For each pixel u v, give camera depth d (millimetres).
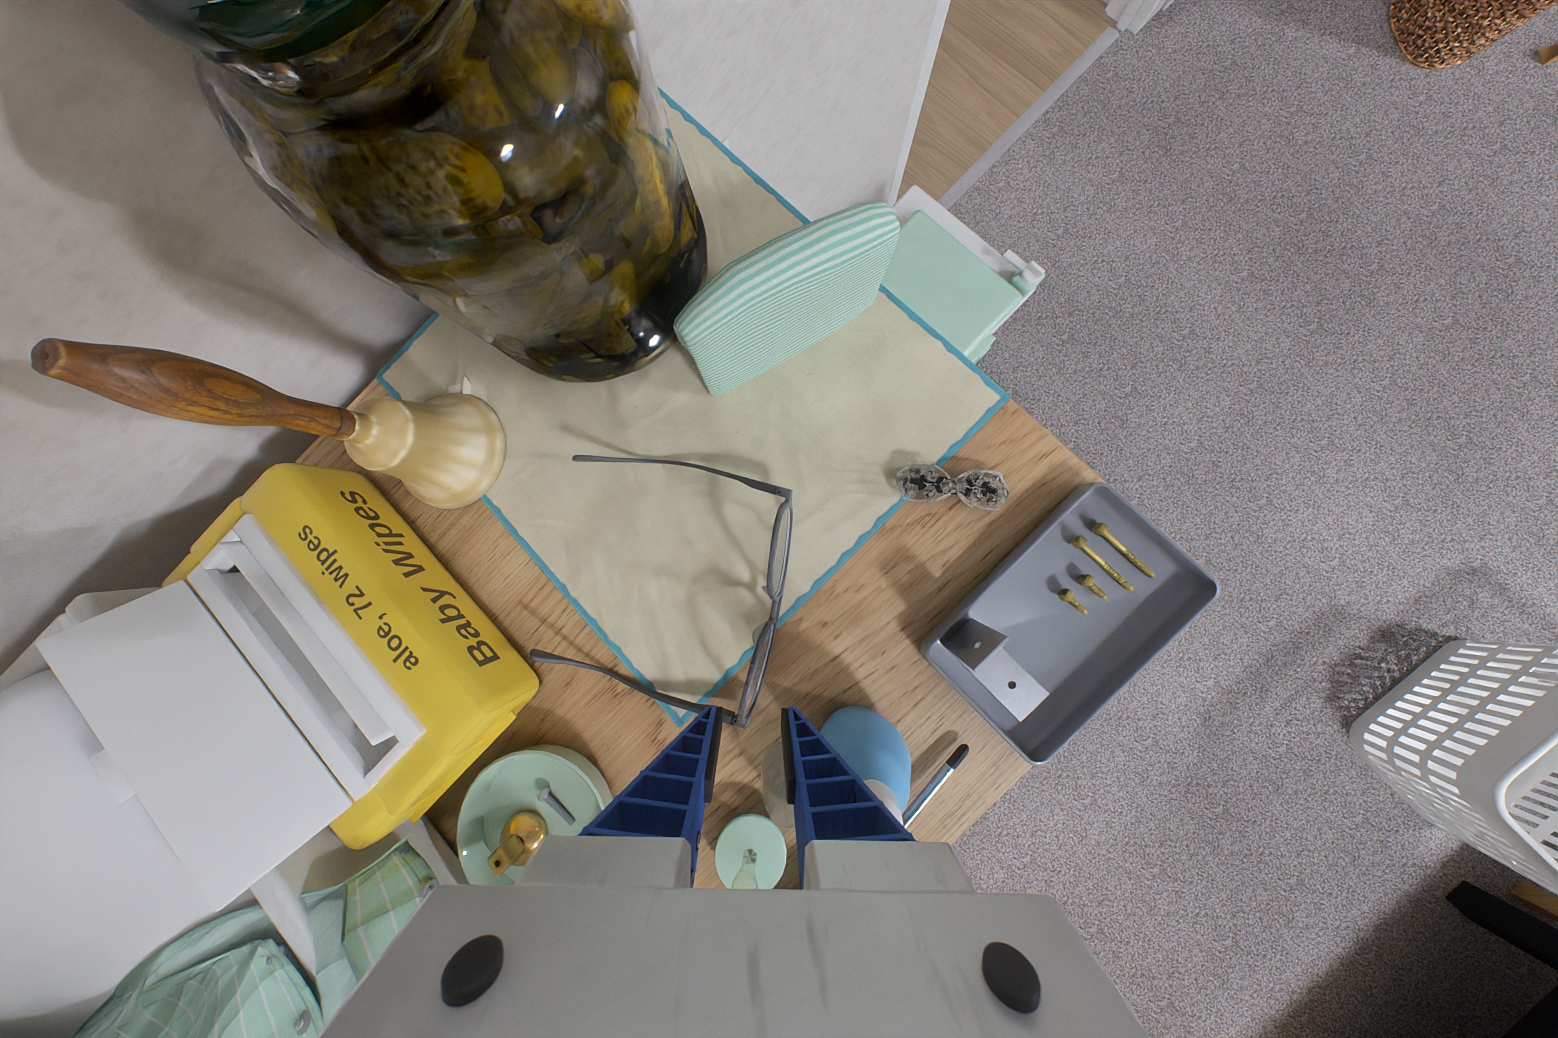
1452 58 1037
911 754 249
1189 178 1103
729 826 244
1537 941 822
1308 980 951
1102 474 1072
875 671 255
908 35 487
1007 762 244
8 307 188
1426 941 934
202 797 202
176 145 189
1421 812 939
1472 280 1019
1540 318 998
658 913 56
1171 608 237
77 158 174
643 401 282
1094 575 244
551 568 280
